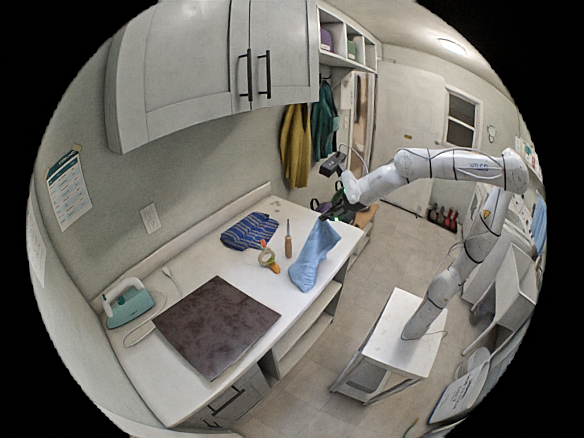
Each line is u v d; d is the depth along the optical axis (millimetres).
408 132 2246
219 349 542
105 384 227
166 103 376
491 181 273
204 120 477
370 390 925
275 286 790
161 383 442
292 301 736
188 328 587
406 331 668
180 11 215
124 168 587
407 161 416
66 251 430
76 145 362
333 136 1475
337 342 1445
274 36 491
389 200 2927
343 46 842
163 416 336
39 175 219
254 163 1134
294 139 1179
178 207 860
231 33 377
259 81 548
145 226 745
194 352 515
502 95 892
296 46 583
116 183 579
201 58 374
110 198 575
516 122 921
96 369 244
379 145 2626
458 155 330
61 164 325
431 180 2337
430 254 2111
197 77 401
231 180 1053
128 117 308
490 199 329
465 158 315
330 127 1314
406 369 558
